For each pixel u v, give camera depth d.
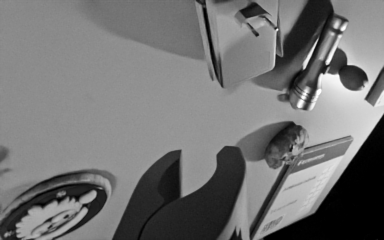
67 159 0.233
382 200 4.865
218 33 0.203
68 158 0.233
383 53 0.494
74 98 0.211
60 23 0.182
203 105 0.296
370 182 4.194
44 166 0.224
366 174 3.811
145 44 0.223
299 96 0.343
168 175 0.174
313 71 0.339
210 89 0.290
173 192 0.179
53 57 0.189
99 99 0.224
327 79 0.423
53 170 0.231
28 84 0.188
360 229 5.018
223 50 0.215
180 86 0.265
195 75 0.269
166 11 0.220
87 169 0.250
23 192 0.225
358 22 0.395
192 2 0.229
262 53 0.244
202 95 0.288
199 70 0.269
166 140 0.289
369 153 3.389
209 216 0.127
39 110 0.201
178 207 0.134
